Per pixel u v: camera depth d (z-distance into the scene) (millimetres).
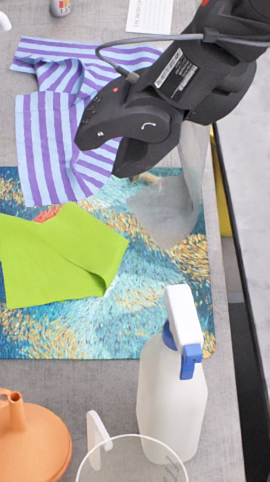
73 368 1209
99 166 1427
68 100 1514
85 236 1327
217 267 1319
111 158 1441
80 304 1269
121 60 1584
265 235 1392
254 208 1425
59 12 1647
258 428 1884
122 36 1627
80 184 1389
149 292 1285
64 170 1413
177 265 1316
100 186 1401
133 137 1033
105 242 1318
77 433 1151
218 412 1176
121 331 1244
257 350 1279
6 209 1369
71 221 1344
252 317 1305
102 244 1317
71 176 1398
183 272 1308
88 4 1680
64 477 1114
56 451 1110
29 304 1264
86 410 1171
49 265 1304
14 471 1089
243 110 1558
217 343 1240
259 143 1512
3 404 1169
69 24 1643
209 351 1229
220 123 1537
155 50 1567
